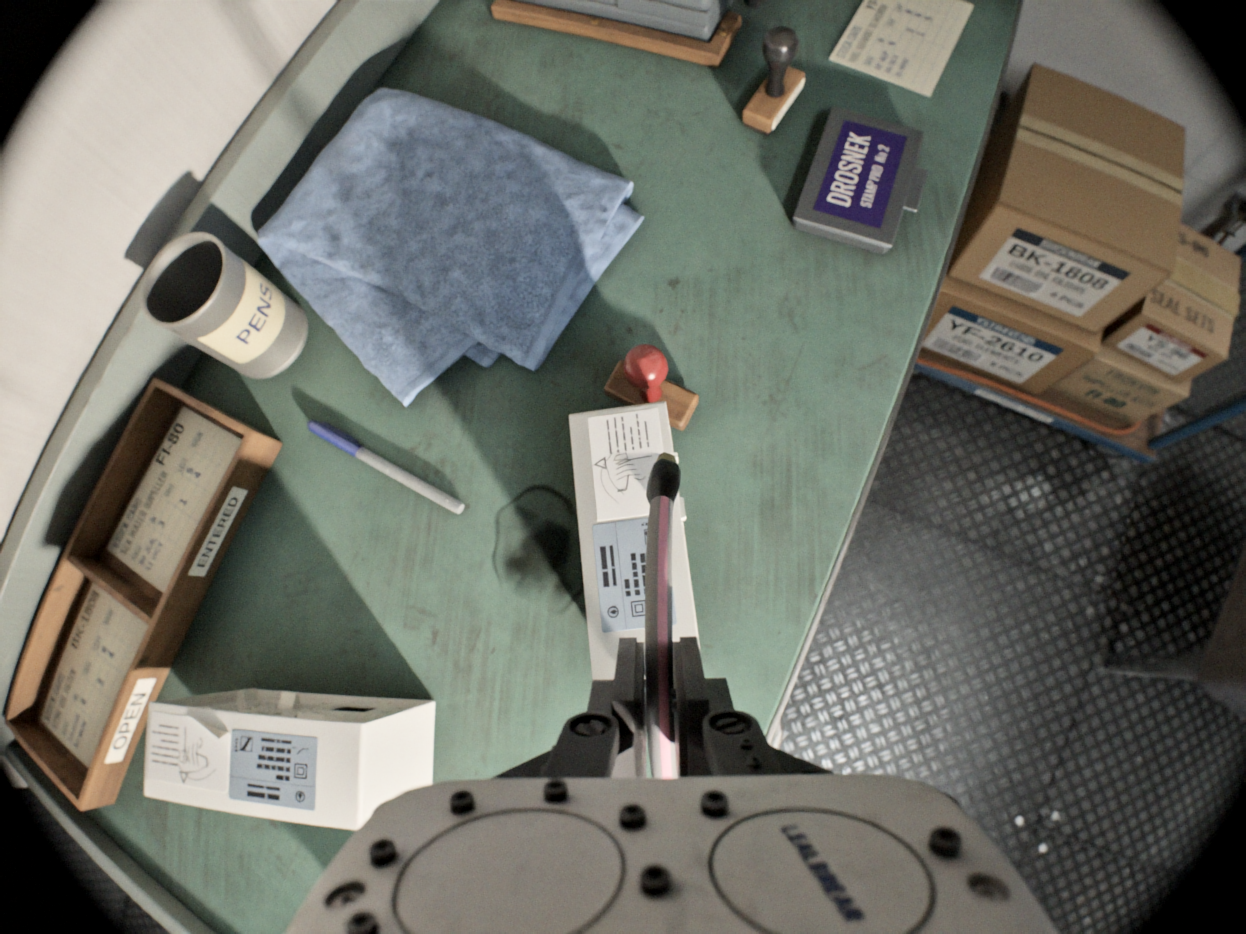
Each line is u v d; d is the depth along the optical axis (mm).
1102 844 1060
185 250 401
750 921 64
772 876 72
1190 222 1064
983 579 1223
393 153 467
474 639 397
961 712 1163
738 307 436
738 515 399
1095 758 1106
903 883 69
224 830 381
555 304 436
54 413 398
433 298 429
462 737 382
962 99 462
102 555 439
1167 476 1225
